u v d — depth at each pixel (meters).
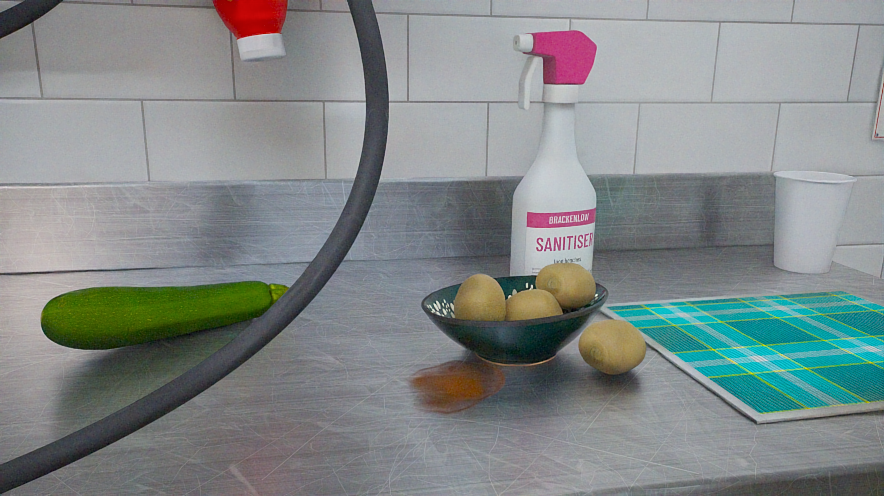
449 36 0.833
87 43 0.762
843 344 0.601
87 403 0.484
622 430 0.456
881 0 0.929
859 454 0.432
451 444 0.435
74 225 0.782
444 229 0.865
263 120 0.816
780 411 0.479
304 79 0.814
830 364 0.559
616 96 0.891
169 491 0.384
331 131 0.834
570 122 0.705
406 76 0.835
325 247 0.198
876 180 0.995
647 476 0.404
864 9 0.927
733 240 0.947
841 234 1.005
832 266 0.859
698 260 0.879
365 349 0.583
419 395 0.501
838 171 0.979
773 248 0.945
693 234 0.933
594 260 0.872
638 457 0.424
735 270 0.835
